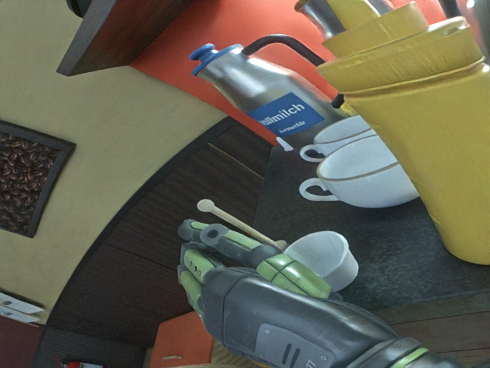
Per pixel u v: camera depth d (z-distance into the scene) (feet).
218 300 0.441
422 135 0.179
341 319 0.378
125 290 3.986
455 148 0.179
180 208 2.077
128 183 1.684
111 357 7.791
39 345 6.135
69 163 1.291
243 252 0.446
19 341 5.708
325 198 0.695
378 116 0.176
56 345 6.529
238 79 0.489
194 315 4.710
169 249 2.799
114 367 7.814
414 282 0.534
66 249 2.661
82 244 2.590
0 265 2.823
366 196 0.541
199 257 0.480
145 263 3.119
